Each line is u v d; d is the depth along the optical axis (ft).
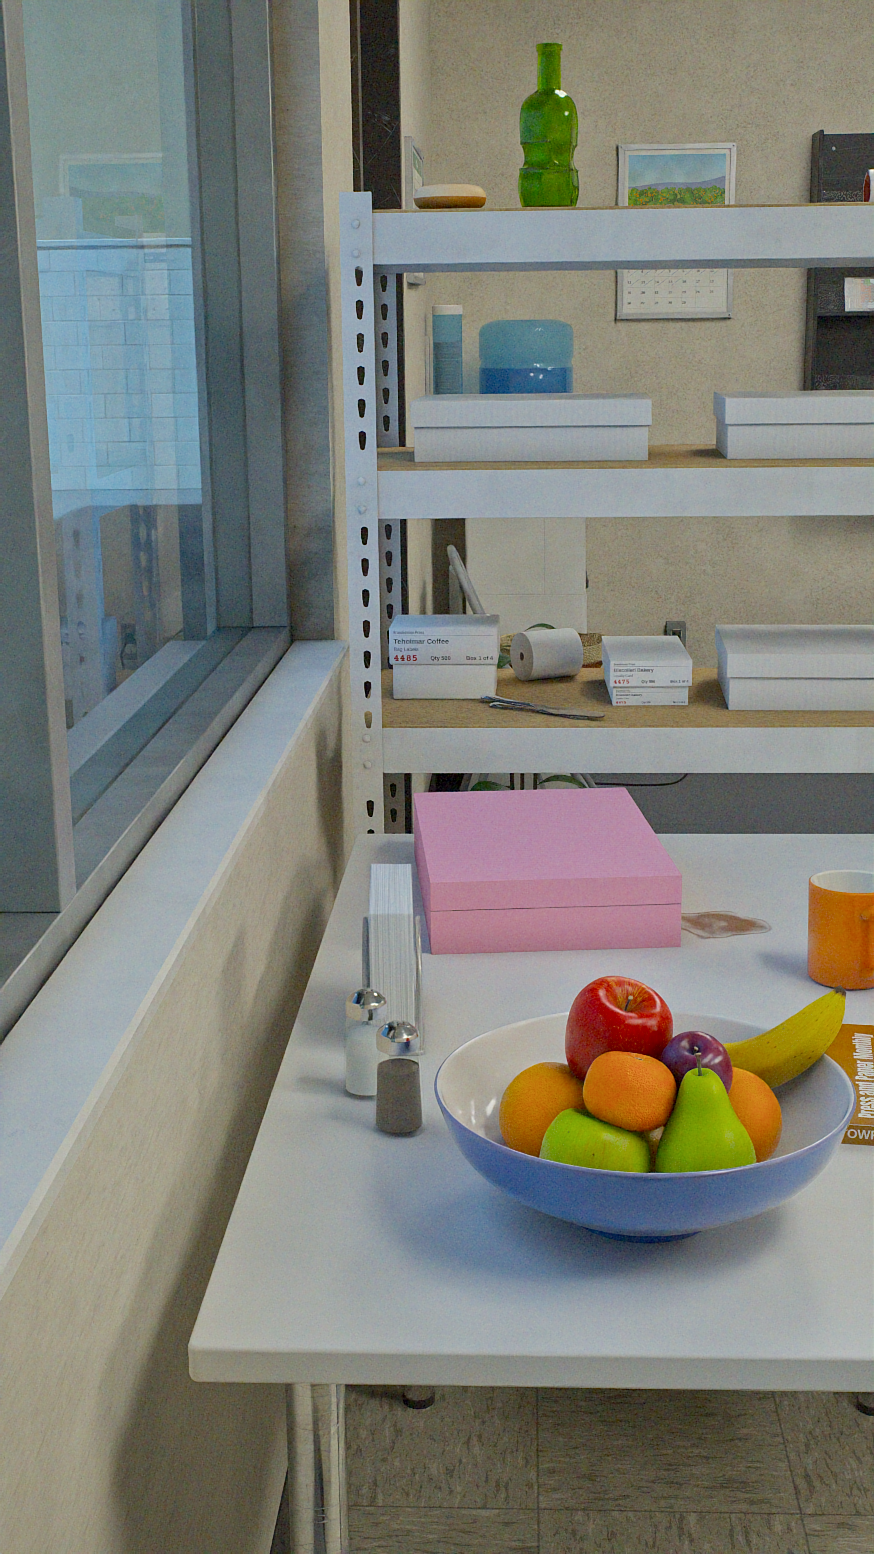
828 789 17.907
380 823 7.691
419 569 15.317
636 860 6.166
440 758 7.623
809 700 7.775
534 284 17.594
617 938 6.034
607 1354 3.674
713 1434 7.546
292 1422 3.947
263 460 8.187
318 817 7.847
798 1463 7.347
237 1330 3.772
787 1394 7.820
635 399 7.486
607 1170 3.758
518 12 17.024
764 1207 3.880
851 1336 3.721
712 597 18.225
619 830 6.534
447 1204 4.301
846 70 17.011
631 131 17.225
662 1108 3.986
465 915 5.985
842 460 7.422
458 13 17.050
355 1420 7.673
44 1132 3.316
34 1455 3.309
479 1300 3.876
